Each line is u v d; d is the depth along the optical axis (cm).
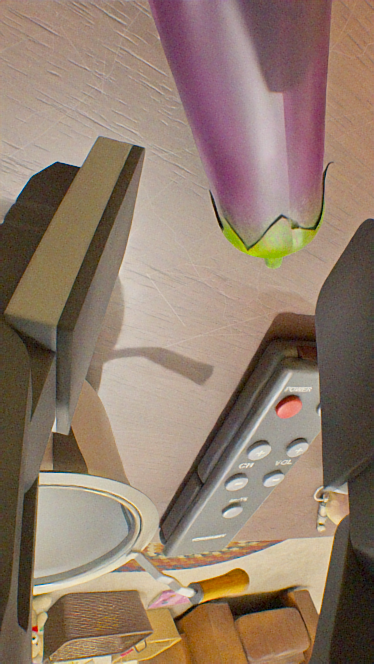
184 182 14.2
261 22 7.9
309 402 21.0
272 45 8.3
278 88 9.0
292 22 8.0
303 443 23.0
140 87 11.9
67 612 174.1
